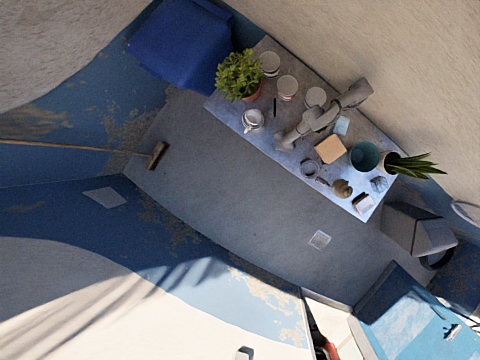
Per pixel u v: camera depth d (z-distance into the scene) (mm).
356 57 721
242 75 688
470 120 602
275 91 988
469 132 657
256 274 1678
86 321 582
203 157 1643
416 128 898
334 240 2036
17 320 552
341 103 592
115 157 1218
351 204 1138
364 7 487
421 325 1375
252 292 1411
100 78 781
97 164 1066
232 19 936
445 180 1195
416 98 707
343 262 2080
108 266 733
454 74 494
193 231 1590
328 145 970
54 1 572
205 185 1657
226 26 888
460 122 648
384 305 1851
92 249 746
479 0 280
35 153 769
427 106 704
